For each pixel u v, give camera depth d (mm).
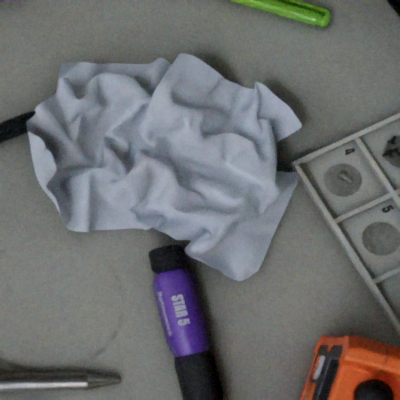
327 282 496
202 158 507
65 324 489
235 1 529
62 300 492
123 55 525
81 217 489
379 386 368
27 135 513
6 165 509
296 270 497
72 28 528
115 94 504
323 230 503
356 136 508
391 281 494
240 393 481
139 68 522
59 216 502
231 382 483
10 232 500
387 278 495
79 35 528
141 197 492
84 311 490
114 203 500
